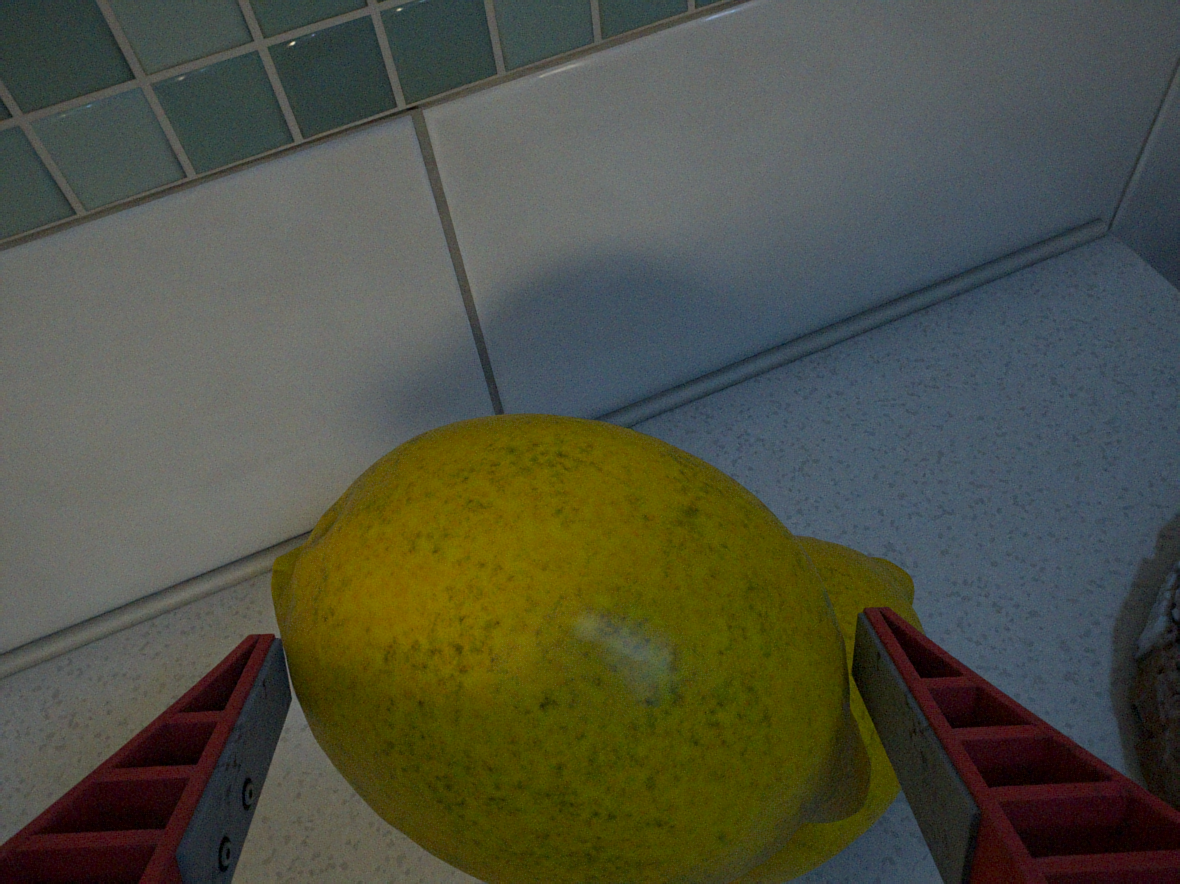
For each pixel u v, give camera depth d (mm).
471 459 147
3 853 111
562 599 131
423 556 137
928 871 254
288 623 153
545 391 326
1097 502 312
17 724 304
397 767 137
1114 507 311
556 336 309
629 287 306
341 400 293
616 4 233
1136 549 301
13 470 264
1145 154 364
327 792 282
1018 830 118
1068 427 330
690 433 343
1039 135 330
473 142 246
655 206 285
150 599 320
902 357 354
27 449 260
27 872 114
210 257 240
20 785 292
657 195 283
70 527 287
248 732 136
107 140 209
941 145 315
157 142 214
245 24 204
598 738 130
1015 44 295
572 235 281
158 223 228
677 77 256
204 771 124
